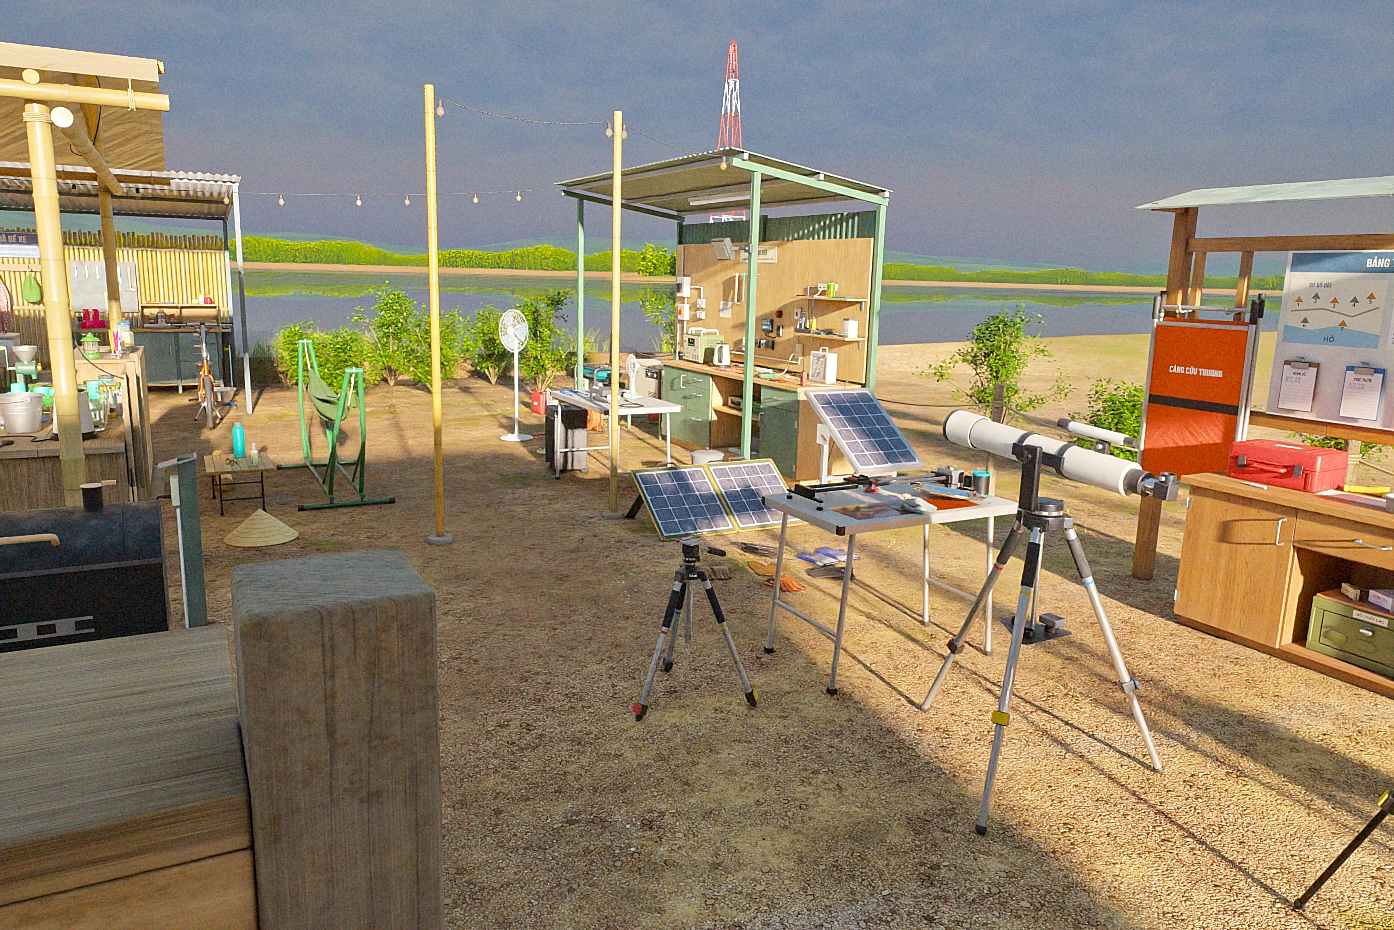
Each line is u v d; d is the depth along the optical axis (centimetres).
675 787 317.9
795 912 256.7
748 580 537.5
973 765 337.7
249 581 33.6
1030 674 418.0
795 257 851.4
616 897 260.9
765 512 657.6
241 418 1055.6
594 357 1637.4
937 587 534.1
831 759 339.2
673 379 945.3
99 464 433.1
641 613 480.5
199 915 31.7
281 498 697.9
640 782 320.4
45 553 258.6
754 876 271.7
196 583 440.7
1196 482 464.2
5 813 30.1
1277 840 296.5
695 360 936.4
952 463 903.2
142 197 1123.7
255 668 30.7
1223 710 387.3
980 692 398.2
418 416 1103.9
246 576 34.2
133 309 1256.9
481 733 351.4
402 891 34.5
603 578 534.2
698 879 269.7
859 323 777.9
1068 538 319.5
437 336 573.0
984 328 1008.0
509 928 247.5
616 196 627.3
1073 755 346.8
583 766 329.8
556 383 1470.1
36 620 259.0
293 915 32.8
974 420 339.2
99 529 267.3
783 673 412.1
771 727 362.2
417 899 34.9
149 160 752.6
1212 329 502.1
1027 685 406.4
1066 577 558.7
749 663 421.8
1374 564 399.5
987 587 342.2
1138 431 771.8
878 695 392.7
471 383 1440.5
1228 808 314.1
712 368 892.2
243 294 1067.3
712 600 373.3
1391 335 435.4
